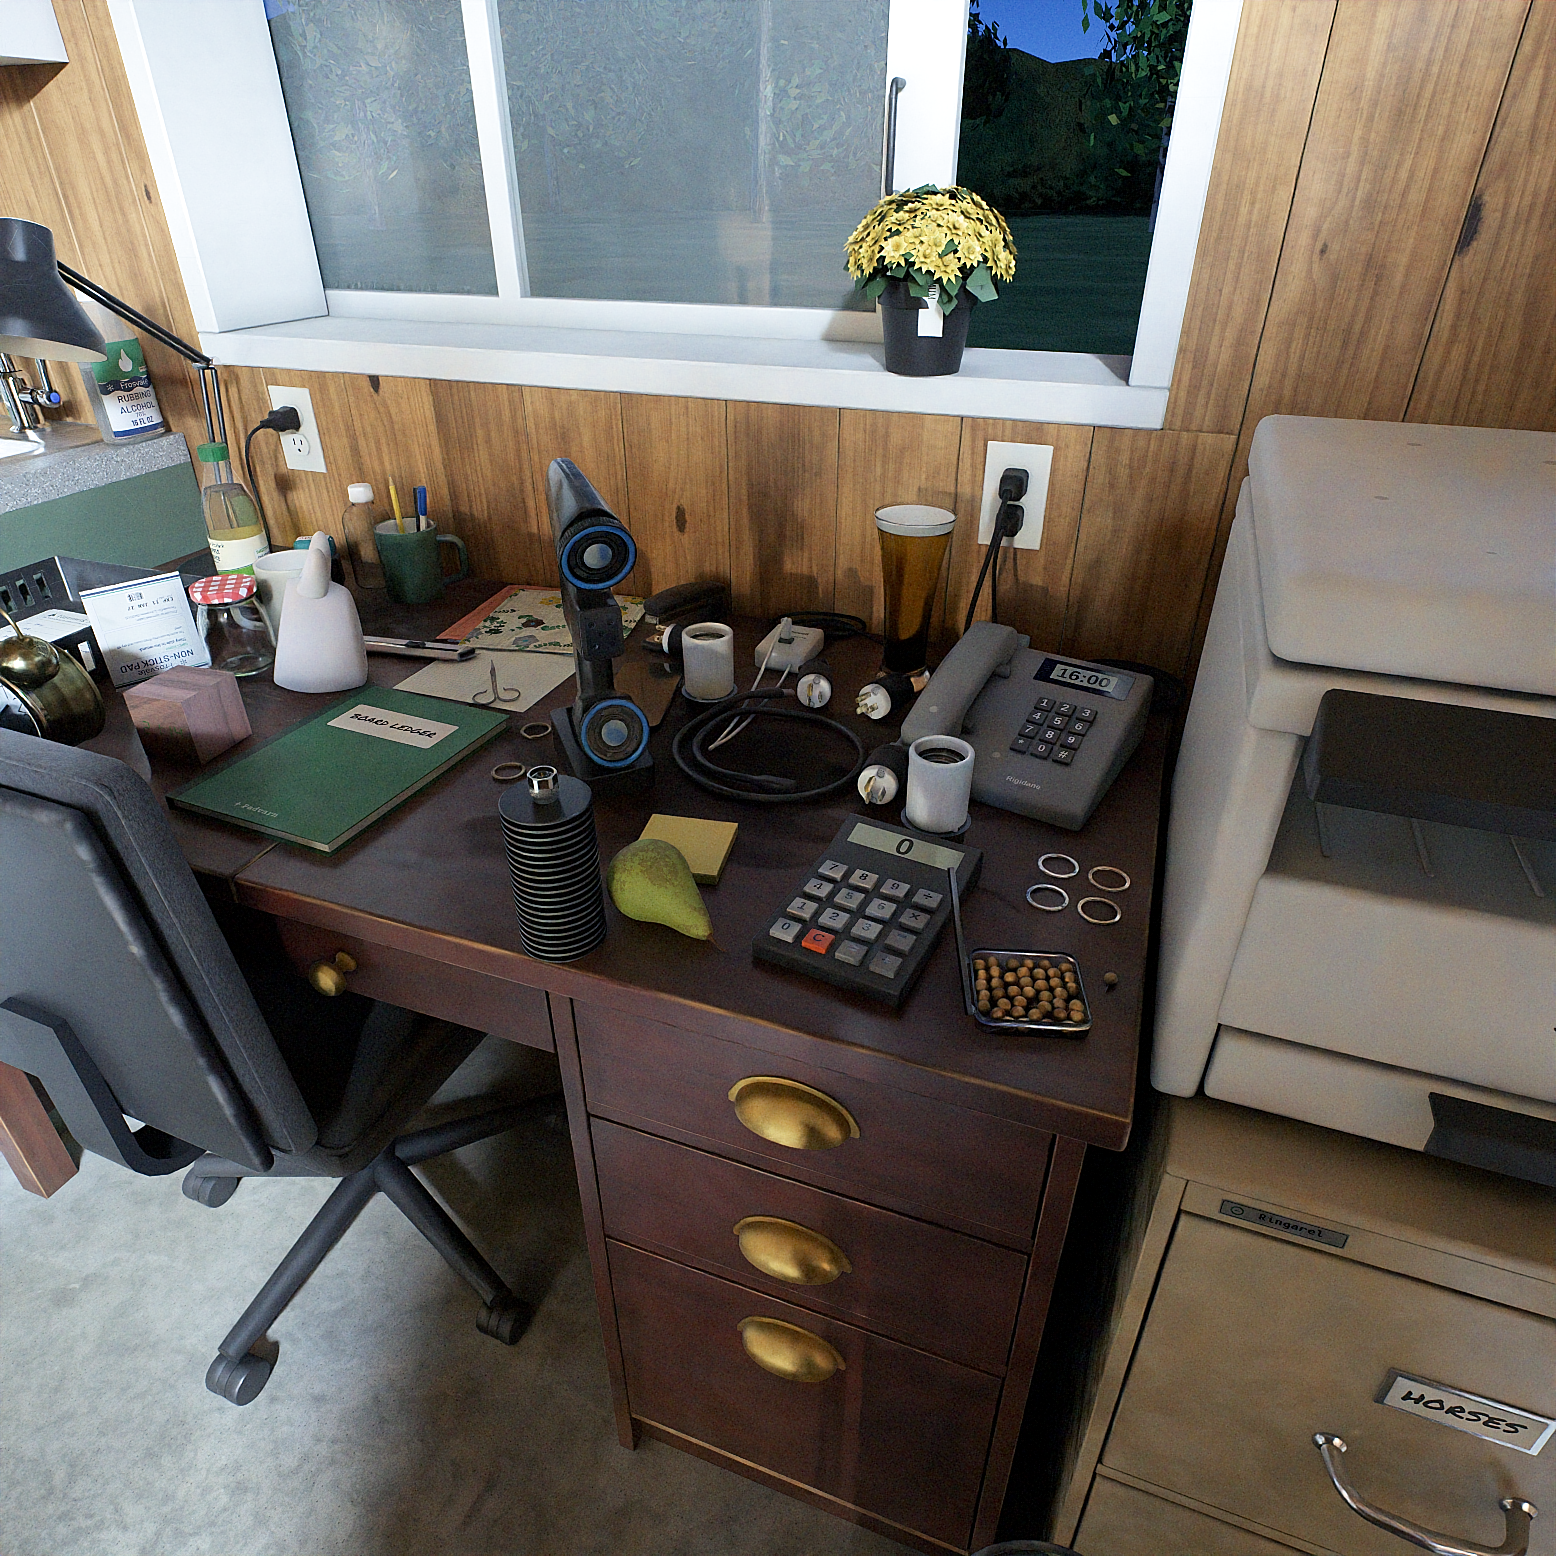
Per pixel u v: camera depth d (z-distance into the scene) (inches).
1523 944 20.56
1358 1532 28.19
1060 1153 26.56
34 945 31.21
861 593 48.65
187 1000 30.49
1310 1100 24.14
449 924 29.99
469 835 34.03
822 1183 30.86
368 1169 51.93
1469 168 33.50
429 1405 46.42
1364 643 18.87
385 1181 51.60
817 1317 34.36
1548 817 17.90
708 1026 27.31
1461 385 36.39
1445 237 34.57
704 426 47.40
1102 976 27.96
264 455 57.71
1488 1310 22.82
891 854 31.47
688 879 29.48
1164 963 27.77
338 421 54.71
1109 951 28.85
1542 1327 22.52
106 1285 51.50
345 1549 41.57
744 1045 27.19
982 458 43.61
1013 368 44.08
